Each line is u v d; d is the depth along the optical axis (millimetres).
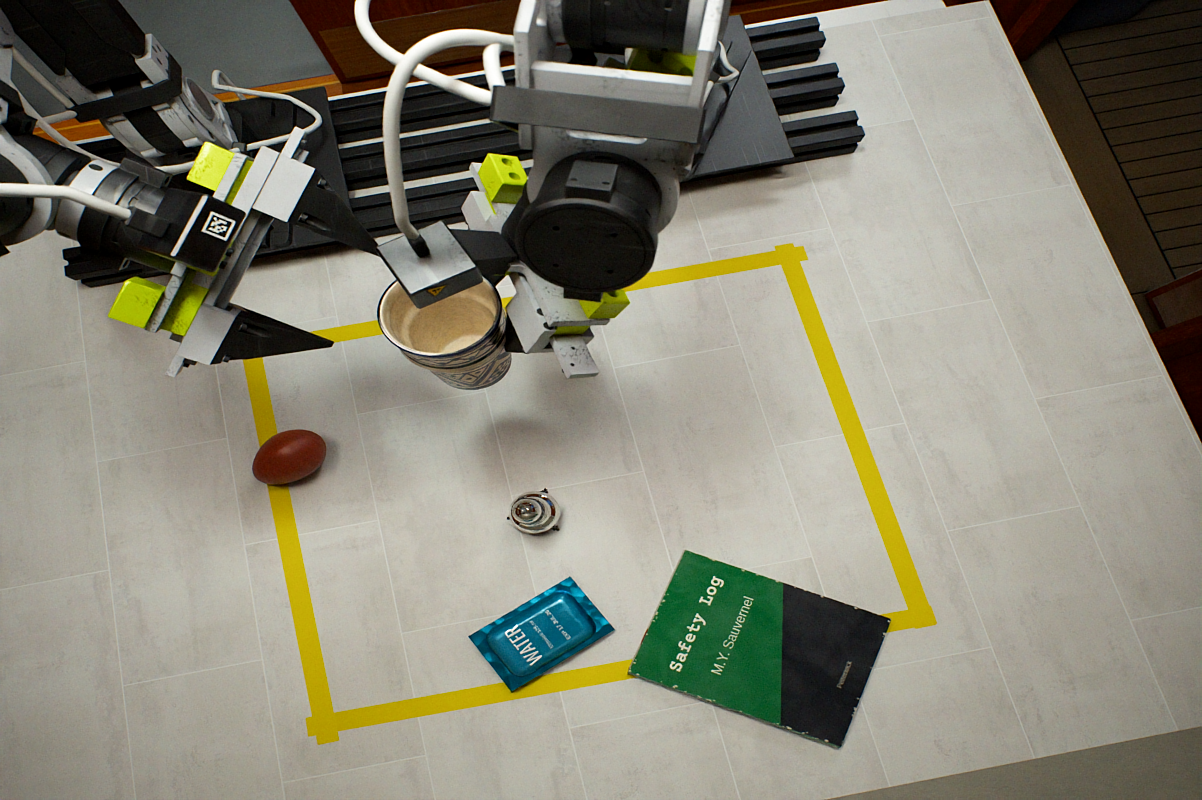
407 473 760
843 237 810
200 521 753
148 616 732
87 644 727
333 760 697
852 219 815
